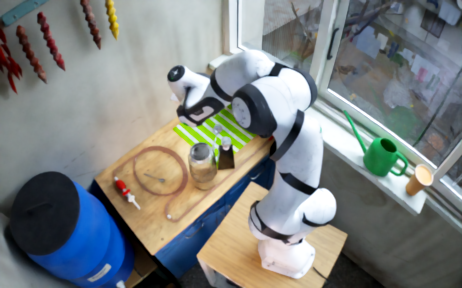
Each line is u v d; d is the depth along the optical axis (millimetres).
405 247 1176
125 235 1322
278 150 600
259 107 565
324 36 952
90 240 859
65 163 1074
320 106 1184
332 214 725
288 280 937
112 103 1109
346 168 1249
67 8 727
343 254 1693
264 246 949
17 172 889
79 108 992
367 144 1082
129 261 1205
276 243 832
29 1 600
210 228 1451
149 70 1160
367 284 1540
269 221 692
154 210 1157
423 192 926
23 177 924
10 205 921
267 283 934
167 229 1105
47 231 767
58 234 765
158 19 1033
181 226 1113
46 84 822
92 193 1305
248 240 1042
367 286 1531
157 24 1045
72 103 953
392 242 1243
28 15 635
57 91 874
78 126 1033
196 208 1162
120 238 1124
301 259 913
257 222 705
